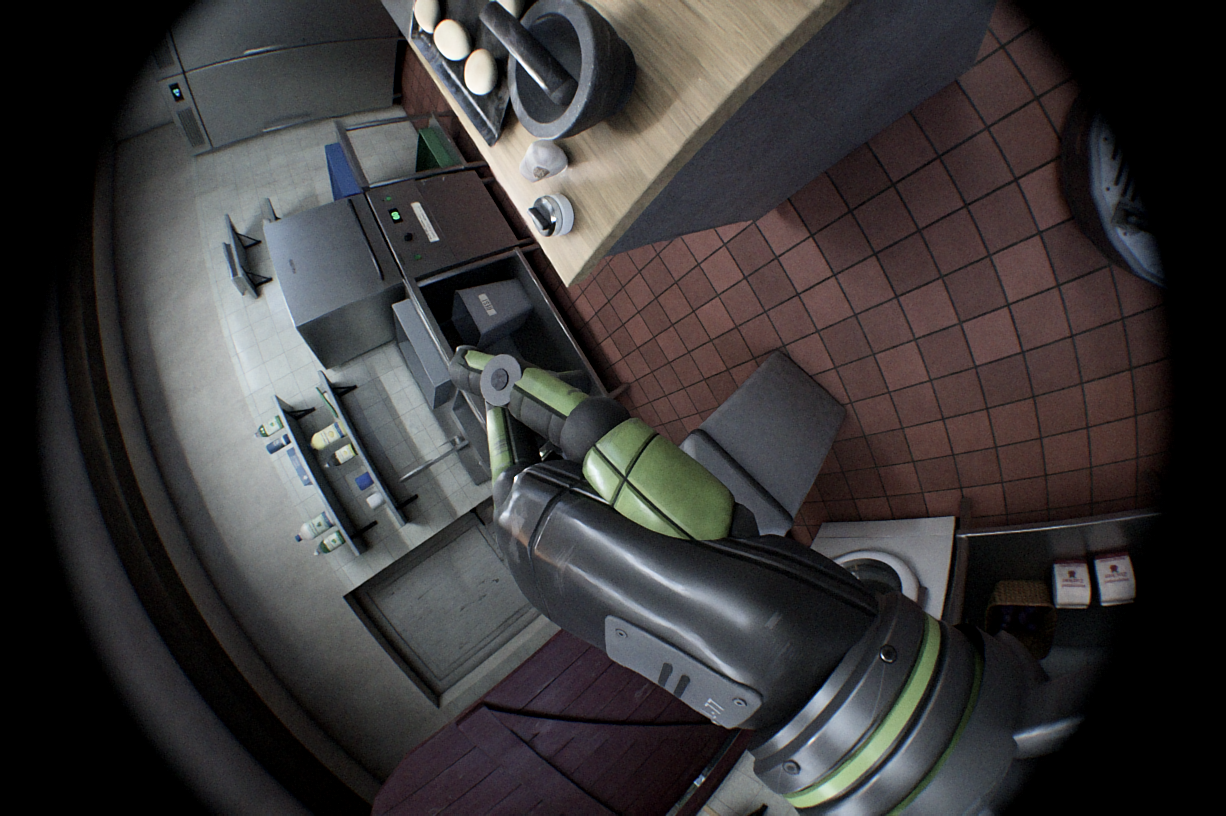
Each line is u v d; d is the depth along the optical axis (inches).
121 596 21.63
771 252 42.50
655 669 2.81
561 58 11.06
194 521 46.54
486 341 76.99
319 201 76.33
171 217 51.07
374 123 62.55
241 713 28.64
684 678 2.52
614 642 2.99
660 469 3.13
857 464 46.55
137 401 42.87
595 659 38.78
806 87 11.74
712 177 18.30
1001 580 26.79
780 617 2.20
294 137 73.90
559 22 9.25
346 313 55.71
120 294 41.74
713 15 7.89
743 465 34.29
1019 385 24.98
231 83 46.23
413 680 63.30
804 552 2.63
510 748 29.67
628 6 9.36
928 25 8.17
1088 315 16.65
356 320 60.15
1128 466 15.55
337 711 50.99
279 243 48.01
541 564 3.15
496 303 73.24
